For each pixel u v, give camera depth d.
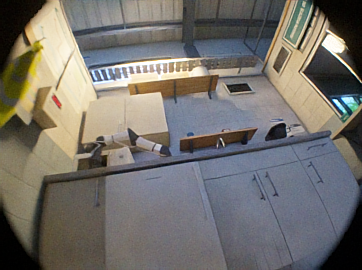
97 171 1.029
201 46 3.416
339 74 2.949
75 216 0.904
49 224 0.866
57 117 1.079
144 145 1.250
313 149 1.196
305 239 0.841
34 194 0.881
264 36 3.829
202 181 1.006
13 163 0.756
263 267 0.773
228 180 1.053
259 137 1.965
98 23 2.974
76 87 1.672
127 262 0.755
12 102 0.645
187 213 0.899
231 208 0.954
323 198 0.976
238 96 2.392
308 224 0.888
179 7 3.032
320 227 0.873
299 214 0.925
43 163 1.018
